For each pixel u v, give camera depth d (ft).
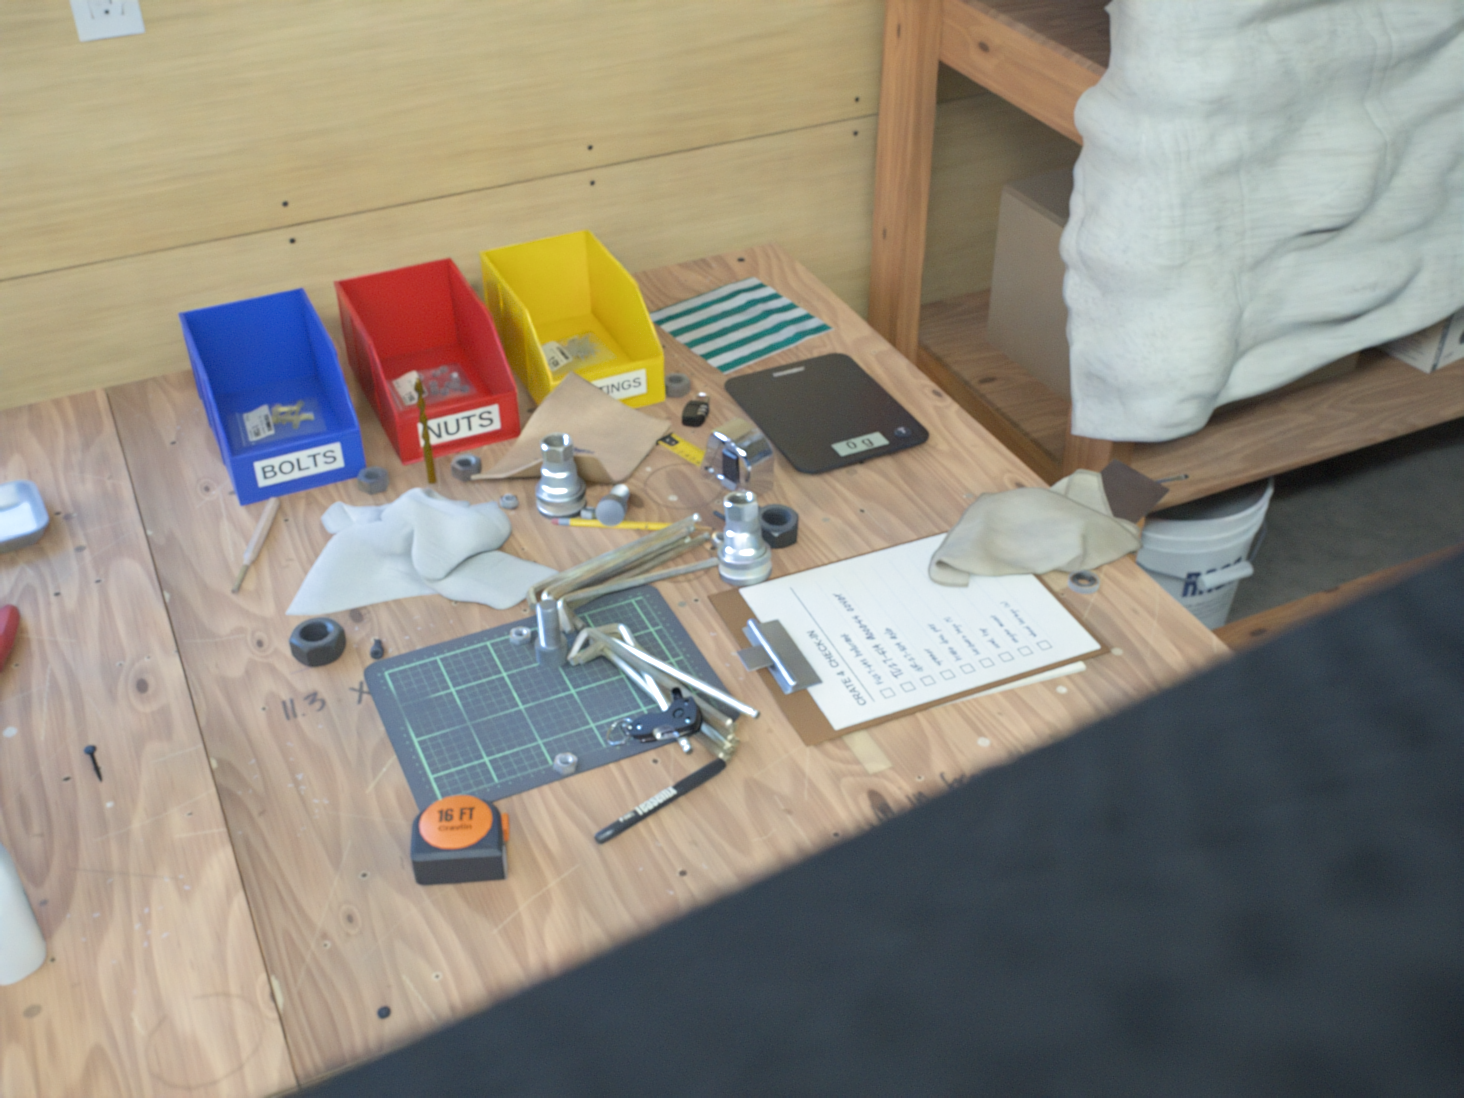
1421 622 0.731
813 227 7.498
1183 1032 0.399
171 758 4.474
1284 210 5.413
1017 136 7.734
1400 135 5.469
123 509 5.472
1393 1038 0.368
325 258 6.510
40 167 5.826
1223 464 6.660
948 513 5.419
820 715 4.567
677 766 4.435
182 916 4.011
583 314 6.573
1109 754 0.756
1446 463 9.639
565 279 6.443
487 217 6.727
